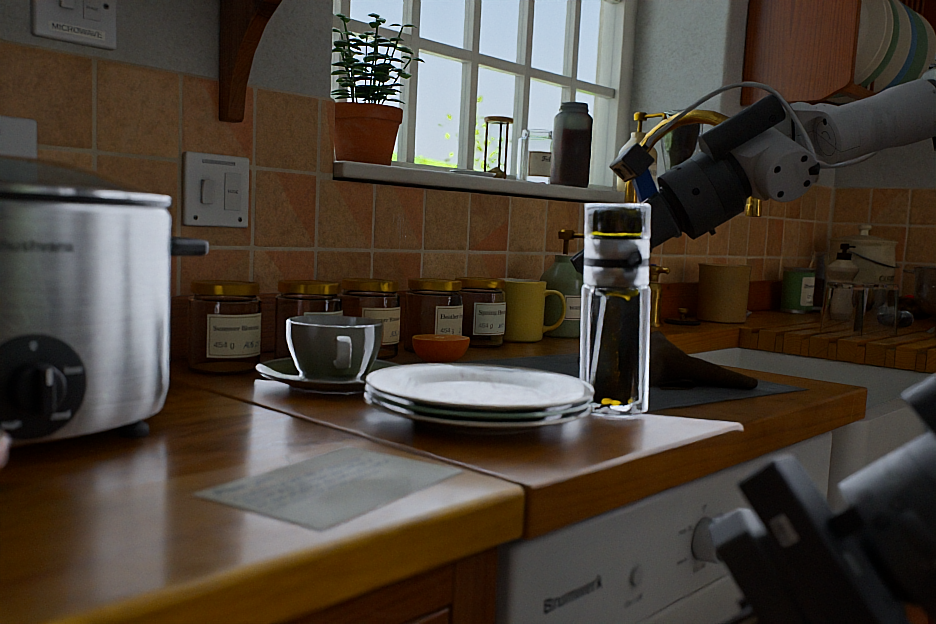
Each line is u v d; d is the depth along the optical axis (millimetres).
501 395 791
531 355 1206
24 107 891
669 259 1861
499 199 1440
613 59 2094
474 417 687
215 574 422
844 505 1083
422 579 553
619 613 723
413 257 1311
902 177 2374
